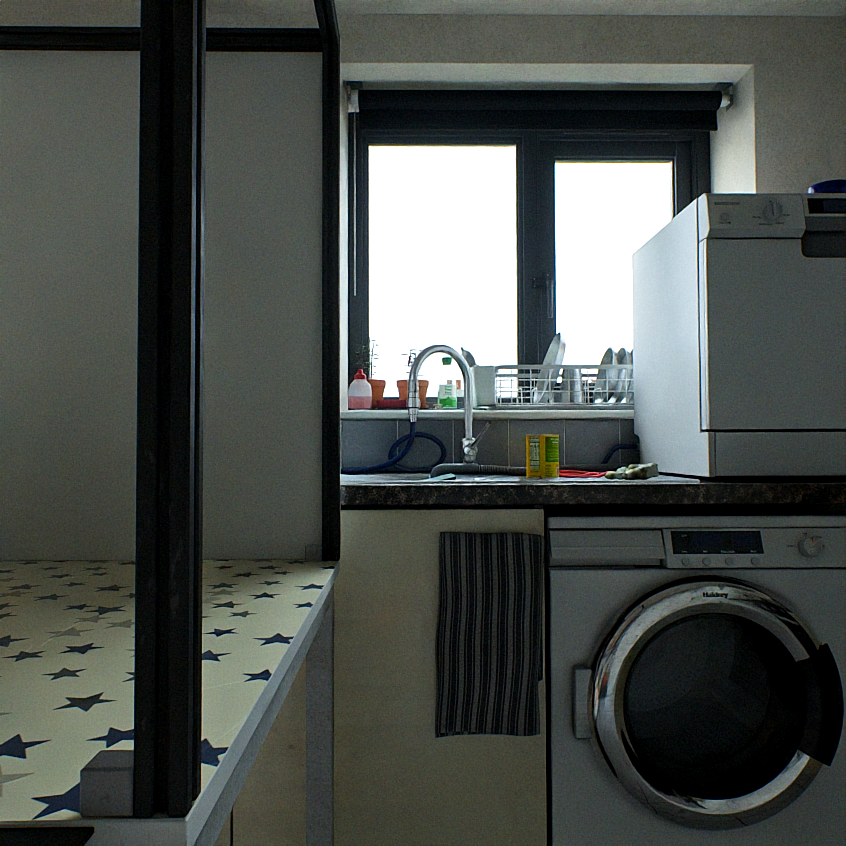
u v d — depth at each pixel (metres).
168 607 0.412
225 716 0.561
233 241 1.357
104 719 0.555
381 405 2.036
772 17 2.072
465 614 1.360
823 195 1.513
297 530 1.342
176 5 0.422
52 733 0.529
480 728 1.341
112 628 0.833
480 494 1.398
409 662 1.406
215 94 1.366
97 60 1.364
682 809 1.350
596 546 1.422
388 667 1.405
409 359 2.219
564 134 2.360
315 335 1.355
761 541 1.431
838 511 1.497
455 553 1.356
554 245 2.364
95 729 0.536
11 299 1.347
